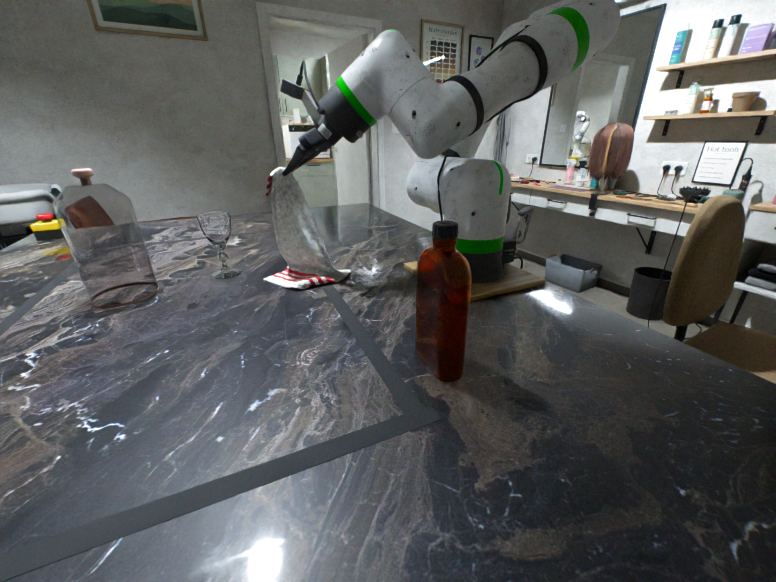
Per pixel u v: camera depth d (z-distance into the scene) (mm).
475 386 464
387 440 383
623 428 396
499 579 262
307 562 274
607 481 335
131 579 264
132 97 2276
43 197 1899
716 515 305
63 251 1035
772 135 1887
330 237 1153
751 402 432
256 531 296
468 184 690
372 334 587
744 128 1978
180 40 2284
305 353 538
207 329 607
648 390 454
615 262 2783
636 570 267
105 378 486
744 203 2040
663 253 2467
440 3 2970
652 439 381
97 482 339
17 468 354
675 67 2080
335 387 464
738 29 1922
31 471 351
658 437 383
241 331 600
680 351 534
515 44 650
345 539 289
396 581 262
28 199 1821
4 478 344
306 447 375
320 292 747
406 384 468
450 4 3012
